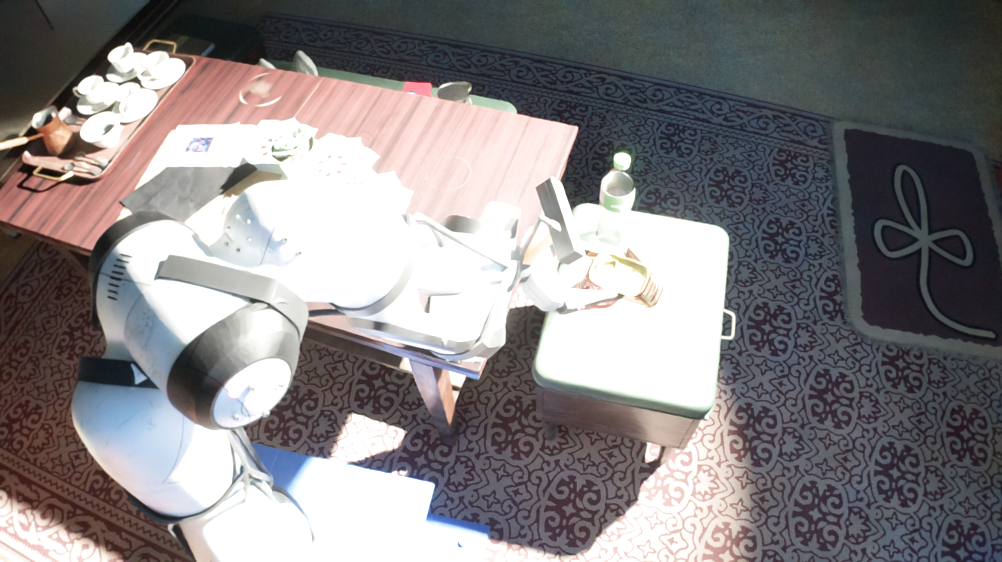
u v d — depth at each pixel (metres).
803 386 1.686
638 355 1.294
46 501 1.597
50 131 1.384
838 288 1.841
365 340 1.153
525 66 2.414
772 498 1.534
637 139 2.187
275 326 0.498
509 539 1.518
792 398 1.669
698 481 1.568
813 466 1.569
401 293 0.651
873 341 1.739
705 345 1.302
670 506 1.540
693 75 2.363
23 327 1.896
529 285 0.984
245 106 1.484
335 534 1.029
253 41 1.950
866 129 2.173
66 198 1.362
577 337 1.322
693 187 2.065
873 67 2.368
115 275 0.505
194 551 0.700
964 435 1.582
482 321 0.813
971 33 2.486
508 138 1.383
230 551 0.678
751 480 1.561
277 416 1.710
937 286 1.821
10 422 1.723
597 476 1.589
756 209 2.008
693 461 1.596
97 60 2.615
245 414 0.492
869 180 2.048
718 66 2.387
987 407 1.618
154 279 0.491
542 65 2.413
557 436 1.649
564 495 1.568
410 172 1.343
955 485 1.514
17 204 1.364
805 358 1.729
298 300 0.526
